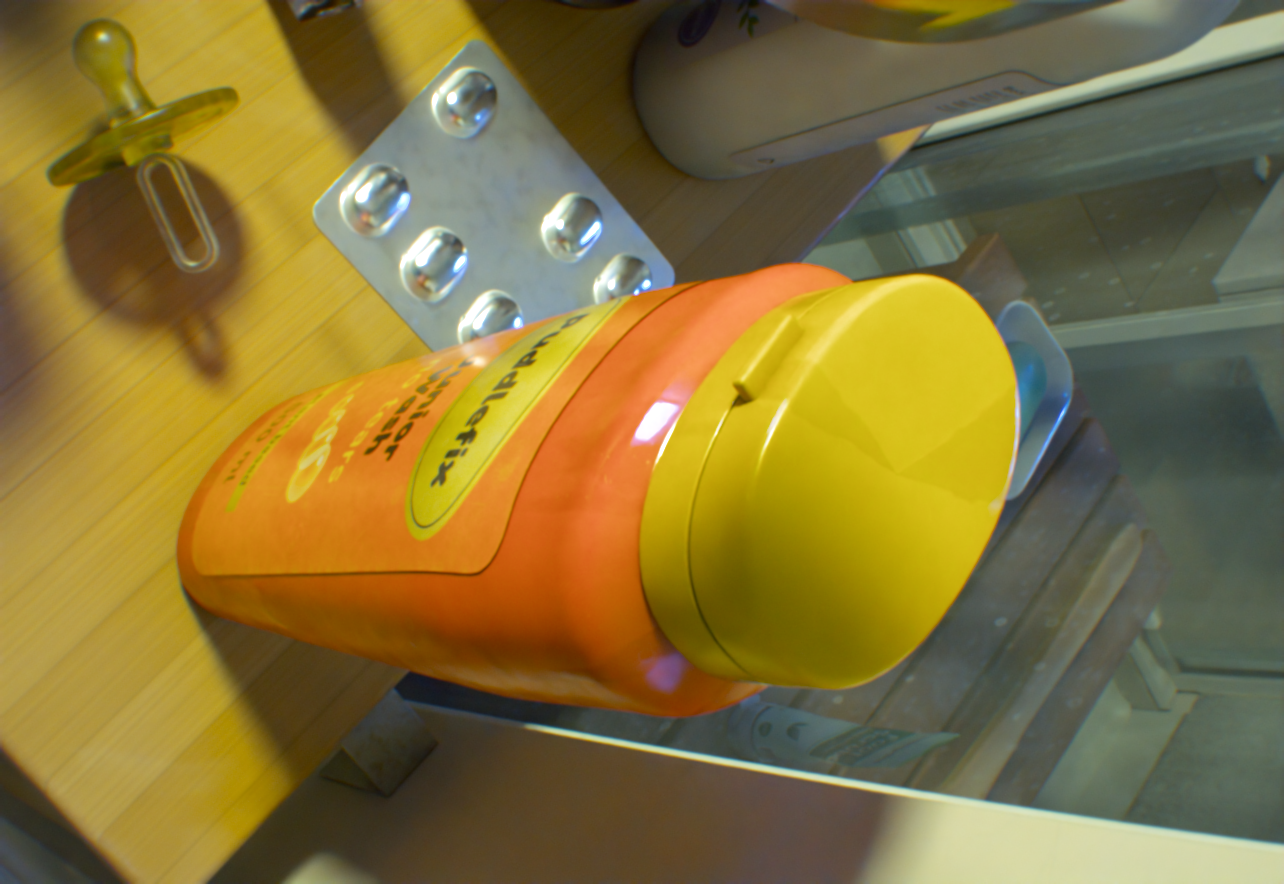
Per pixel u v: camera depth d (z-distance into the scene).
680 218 0.464
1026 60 0.349
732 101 0.420
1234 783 1.576
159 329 0.365
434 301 0.411
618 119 0.452
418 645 0.255
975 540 0.218
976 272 0.993
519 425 0.241
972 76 0.363
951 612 0.971
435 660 0.254
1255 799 1.539
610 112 0.450
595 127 0.446
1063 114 0.752
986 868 0.263
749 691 0.224
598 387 0.232
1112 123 1.940
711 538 0.196
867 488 0.205
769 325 0.218
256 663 0.376
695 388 0.217
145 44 0.364
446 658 0.249
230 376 0.375
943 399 0.215
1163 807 1.611
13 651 0.339
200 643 0.367
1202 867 0.234
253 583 0.314
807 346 0.204
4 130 0.343
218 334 0.374
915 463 0.211
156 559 0.362
